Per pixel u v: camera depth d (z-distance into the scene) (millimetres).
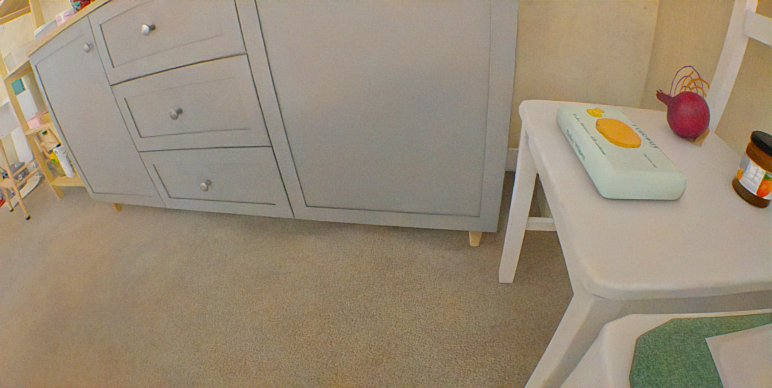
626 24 776
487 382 598
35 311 744
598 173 309
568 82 938
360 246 936
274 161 780
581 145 354
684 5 582
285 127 719
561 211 308
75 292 824
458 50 551
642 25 762
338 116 680
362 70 607
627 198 301
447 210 781
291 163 774
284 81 648
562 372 326
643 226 273
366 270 863
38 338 659
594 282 237
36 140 1480
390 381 620
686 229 262
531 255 853
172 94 710
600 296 241
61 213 1246
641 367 158
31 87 1336
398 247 921
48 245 1041
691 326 164
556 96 976
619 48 827
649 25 754
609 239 266
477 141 656
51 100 794
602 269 241
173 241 1009
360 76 616
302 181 809
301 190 823
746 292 222
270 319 754
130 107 758
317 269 877
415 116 649
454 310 744
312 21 559
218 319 756
